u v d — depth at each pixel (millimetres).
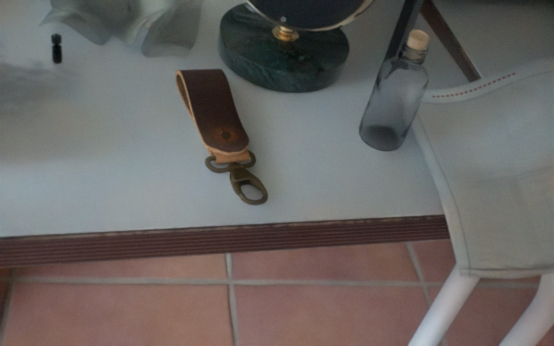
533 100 564
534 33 749
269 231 470
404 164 540
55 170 467
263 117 552
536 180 512
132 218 448
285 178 503
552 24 774
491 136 559
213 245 467
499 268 477
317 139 544
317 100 583
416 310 1376
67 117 510
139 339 1215
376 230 497
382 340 1307
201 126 514
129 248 450
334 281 1397
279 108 565
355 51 654
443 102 600
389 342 1307
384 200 504
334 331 1303
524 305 1438
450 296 633
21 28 584
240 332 1264
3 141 479
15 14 598
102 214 446
